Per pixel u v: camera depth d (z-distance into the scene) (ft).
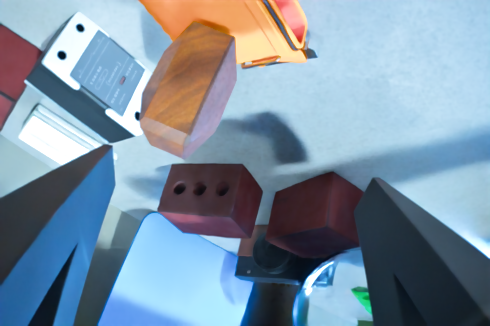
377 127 0.886
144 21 0.758
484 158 0.874
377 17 0.629
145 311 1.611
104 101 0.782
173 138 0.487
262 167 1.160
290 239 1.139
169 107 0.486
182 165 1.242
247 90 0.883
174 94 0.492
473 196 1.033
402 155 0.954
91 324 1.538
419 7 0.583
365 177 1.082
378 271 0.213
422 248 0.174
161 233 1.678
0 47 0.809
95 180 0.193
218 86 0.522
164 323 1.672
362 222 0.238
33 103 1.129
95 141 1.231
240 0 0.547
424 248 0.172
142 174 1.386
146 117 0.476
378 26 0.645
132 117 0.837
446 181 1.003
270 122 0.966
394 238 0.200
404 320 0.182
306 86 0.828
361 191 1.140
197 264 1.801
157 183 1.422
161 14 0.607
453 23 0.586
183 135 0.483
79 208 0.175
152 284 1.640
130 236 1.797
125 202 1.676
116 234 1.743
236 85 0.876
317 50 0.658
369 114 0.855
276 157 1.097
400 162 0.982
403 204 0.202
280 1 0.629
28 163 1.484
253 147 1.079
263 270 1.382
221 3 0.560
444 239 0.173
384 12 0.615
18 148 1.459
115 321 1.511
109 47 0.805
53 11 0.767
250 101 0.914
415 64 0.695
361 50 0.705
